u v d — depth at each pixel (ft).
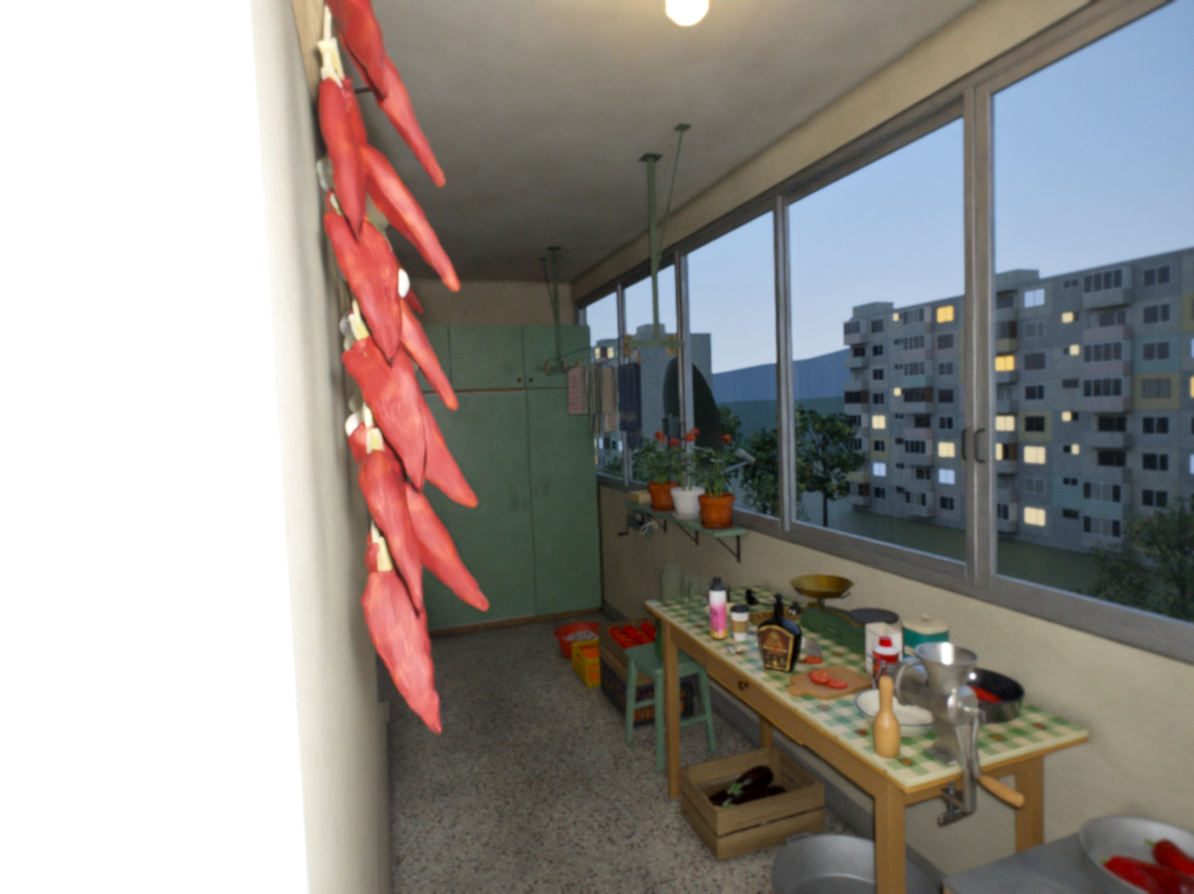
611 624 12.024
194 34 0.364
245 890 0.388
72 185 0.346
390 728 10.843
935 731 4.795
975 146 5.871
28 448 0.344
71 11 0.343
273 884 0.430
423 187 9.721
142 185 0.357
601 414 10.464
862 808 7.648
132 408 0.359
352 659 2.168
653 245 8.944
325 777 1.153
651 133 8.108
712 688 11.068
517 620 15.800
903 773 4.548
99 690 0.359
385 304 1.217
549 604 15.876
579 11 5.560
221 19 0.424
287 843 0.492
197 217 0.366
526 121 7.636
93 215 0.350
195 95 0.364
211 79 0.384
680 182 9.937
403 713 11.368
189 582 0.371
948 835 6.468
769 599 8.658
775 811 7.598
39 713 0.351
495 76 6.584
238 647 0.383
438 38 5.879
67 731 0.355
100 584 0.357
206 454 0.372
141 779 0.367
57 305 0.346
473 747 10.122
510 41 5.971
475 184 9.679
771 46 6.225
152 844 0.370
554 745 10.088
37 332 0.344
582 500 16.043
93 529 0.355
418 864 7.536
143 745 0.367
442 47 6.026
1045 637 5.399
